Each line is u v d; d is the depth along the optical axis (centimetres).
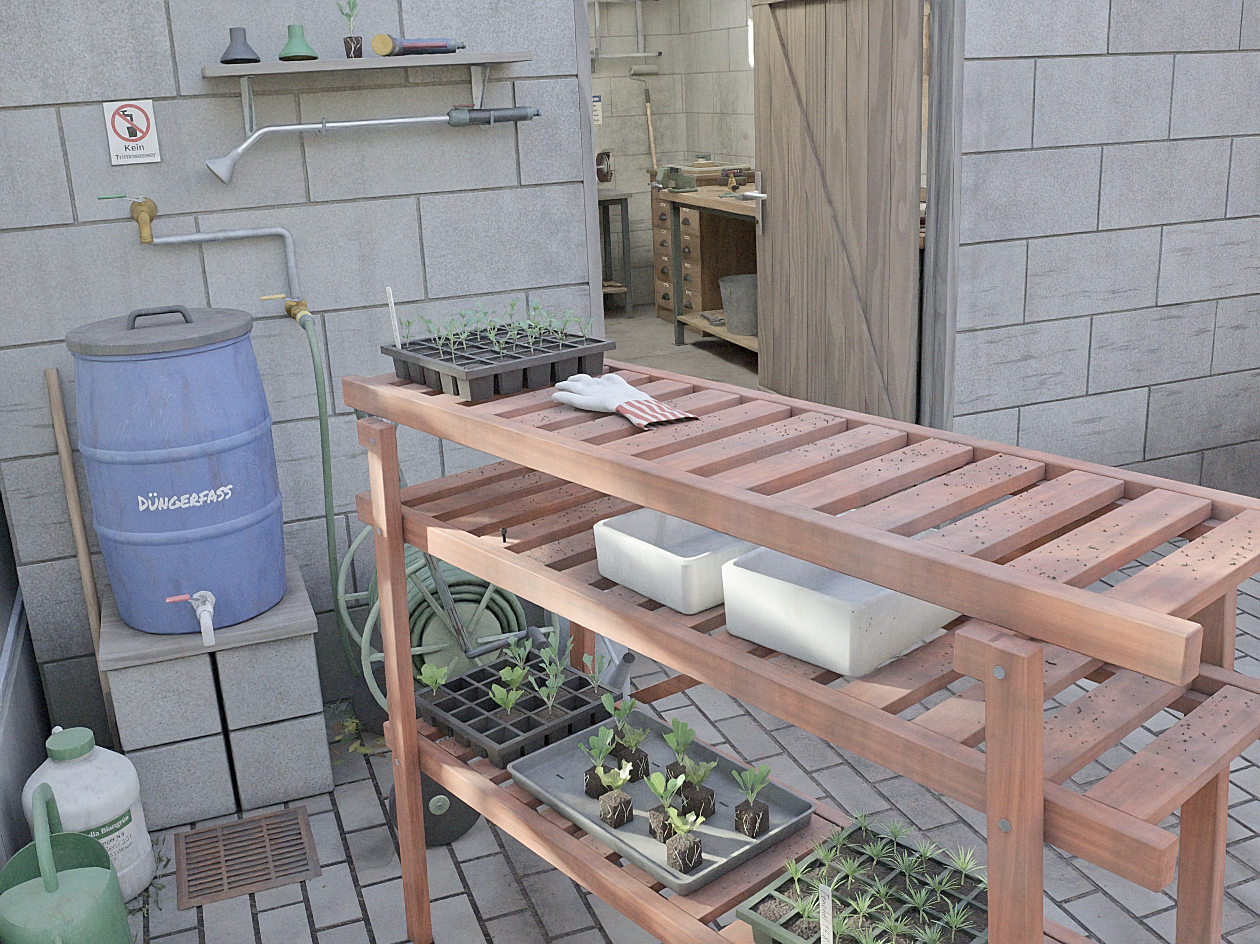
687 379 186.7
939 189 343.3
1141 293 372.7
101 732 295.6
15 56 250.6
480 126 288.3
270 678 261.5
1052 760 117.8
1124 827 106.5
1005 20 330.3
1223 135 367.8
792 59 404.0
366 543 306.8
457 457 309.1
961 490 133.5
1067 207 354.1
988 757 111.6
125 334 245.9
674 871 173.5
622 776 185.3
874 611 134.4
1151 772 114.9
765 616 142.3
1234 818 249.0
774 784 188.8
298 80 271.7
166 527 246.3
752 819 179.0
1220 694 128.2
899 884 161.4
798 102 402.7
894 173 358.4
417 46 269.9
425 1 276.6
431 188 288.7
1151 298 374.7
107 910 196.3
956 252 344.8
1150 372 382.2
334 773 282.8
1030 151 345.3
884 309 374.9
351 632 278.7
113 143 261.4
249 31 265.3
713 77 768.7
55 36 252.2
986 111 336.0
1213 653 134.1
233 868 247.8
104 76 257.6
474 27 282.0
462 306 298.9
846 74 374.8
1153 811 109.0
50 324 267.1
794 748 283.9
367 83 277.1
